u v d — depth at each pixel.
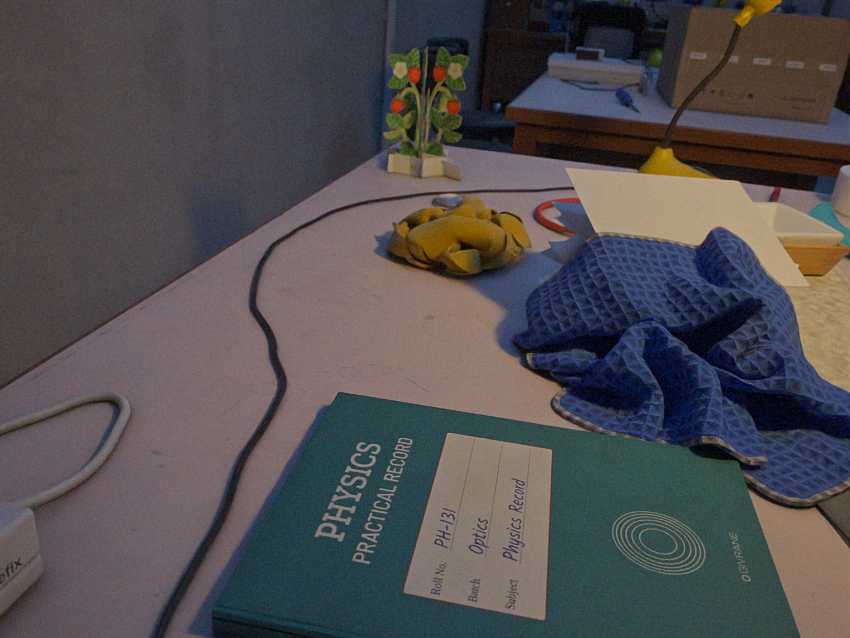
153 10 1.502
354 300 0.630
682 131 1.666
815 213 0.964
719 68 0.972
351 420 0.438
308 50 2.285
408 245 0.707
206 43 1.716
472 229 0.699
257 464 0.412
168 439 0.427
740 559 0.353
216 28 1.747
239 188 1.997
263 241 0.749
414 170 1.048
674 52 2.009
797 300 0.698
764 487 0.420
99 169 1.424
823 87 1.828
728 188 0.653
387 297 0.642
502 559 0.341
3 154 1.189
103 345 0.525
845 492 0.426
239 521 0.369
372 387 0.499
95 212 1.434
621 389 0.492
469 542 0.350
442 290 0.666
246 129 1.979
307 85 2.324
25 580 0.311
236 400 0.471
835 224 0.953
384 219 0.848
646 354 0.496
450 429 0.437
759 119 1.850
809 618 0.338
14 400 0.452
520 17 4.945
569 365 0.516
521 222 0.786
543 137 1.775
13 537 0.300
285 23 2.098
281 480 0.401
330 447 0.411
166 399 0.466
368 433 0.427
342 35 2.541
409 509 0.368
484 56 5.305
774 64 1.829
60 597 0.317
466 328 0.596
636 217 0.589
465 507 0.373
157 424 0.440
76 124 1.341
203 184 1.811
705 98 1.891
